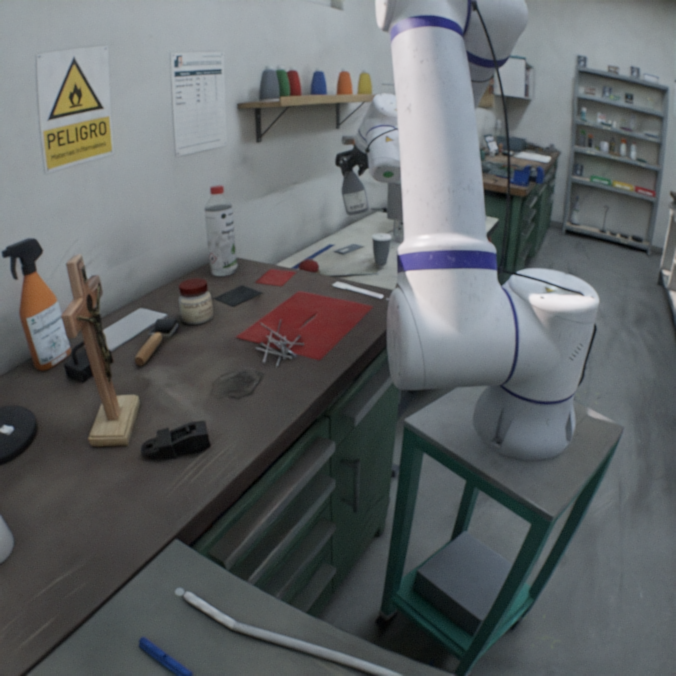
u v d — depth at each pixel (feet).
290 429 2.495
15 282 2.868
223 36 3.895
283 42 4.658
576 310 2.124
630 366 8.169
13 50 2.229
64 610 1.409
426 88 2.186
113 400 2.344
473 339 2.198
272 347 3.166
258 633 1.407
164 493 2.029
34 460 2.140
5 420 2.290
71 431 2.372
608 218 15.172
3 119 2.389
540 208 11.361
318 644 1.405
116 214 3.548
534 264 12.902
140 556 1.704
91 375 2.834
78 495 1.966
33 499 1.902
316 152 5.848
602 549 4.688
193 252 4.467
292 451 2.716
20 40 2.239
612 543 4.737
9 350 2.931
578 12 12.176
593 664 3.380
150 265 4.028
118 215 3.569
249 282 4.131
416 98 2.220
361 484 3.880
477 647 2.985
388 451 4.308
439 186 2.210
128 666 1.251
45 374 2.864
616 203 14.762
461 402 3.016
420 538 5.172
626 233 15.004
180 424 2.470
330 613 4.321
